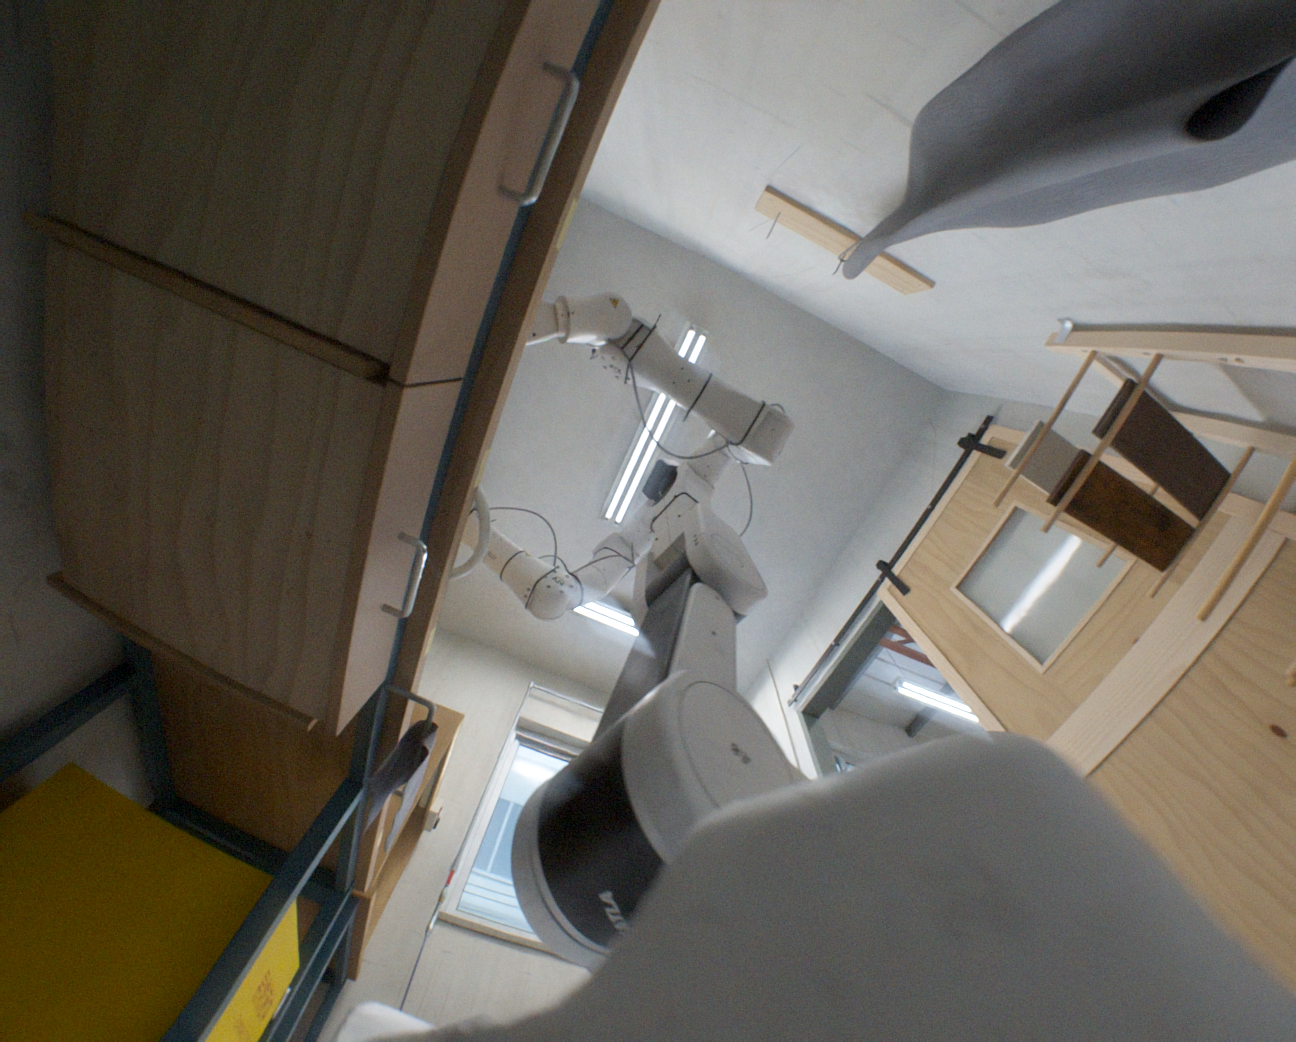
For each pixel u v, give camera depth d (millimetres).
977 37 407
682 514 894
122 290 347
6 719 482
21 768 472
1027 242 738
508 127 333
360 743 696
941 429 2202
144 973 398
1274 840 555
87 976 373
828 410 2367
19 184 327
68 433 400
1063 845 84
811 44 550
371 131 307
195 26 269
